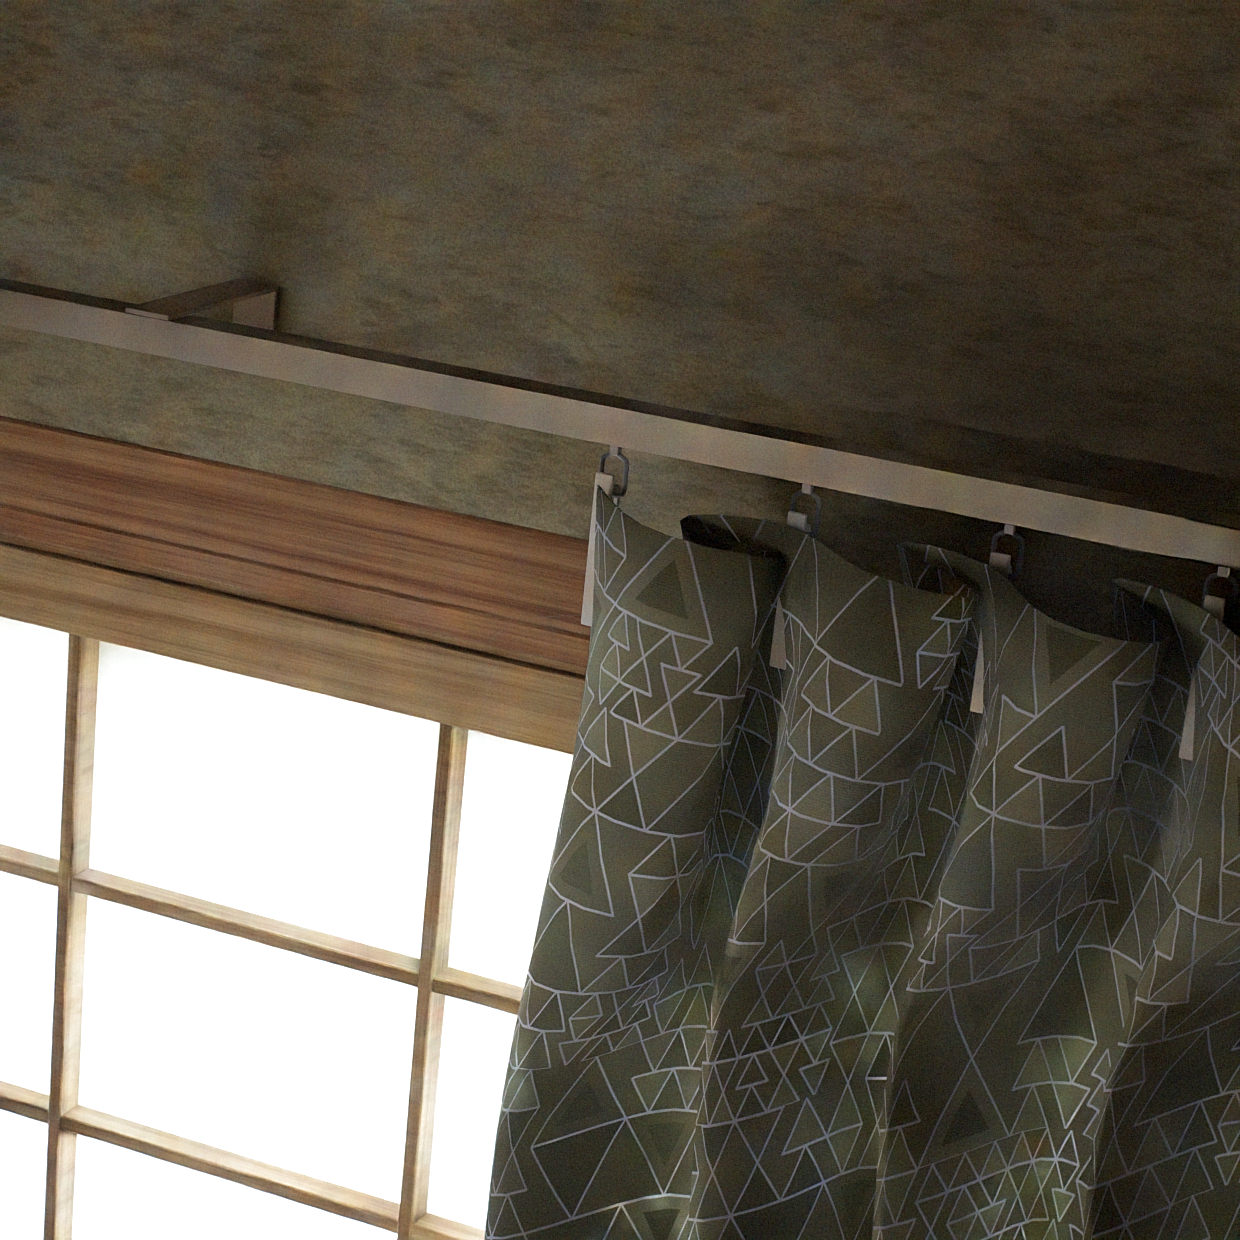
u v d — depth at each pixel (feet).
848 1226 4.298
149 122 4.536
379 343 4.466
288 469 4.585
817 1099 4.179
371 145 4.391
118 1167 5.206
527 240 4.324
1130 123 3.924
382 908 4.847
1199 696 3.732
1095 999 4.066
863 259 4.121
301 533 4.603
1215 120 3.877
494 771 4.697
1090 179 3.964
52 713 5.025
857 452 3.863
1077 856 3.860
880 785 3.870
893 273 4.108
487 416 4.060
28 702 5.040
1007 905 3.832
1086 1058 4.094
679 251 4.231
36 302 4.317
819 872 3.938
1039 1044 4.088
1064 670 3.657
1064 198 3.984
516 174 4.306
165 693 4.920
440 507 4.491
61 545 4.795
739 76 4.130
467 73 4.299
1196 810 3.679
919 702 3.820
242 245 4.522
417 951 4.839
